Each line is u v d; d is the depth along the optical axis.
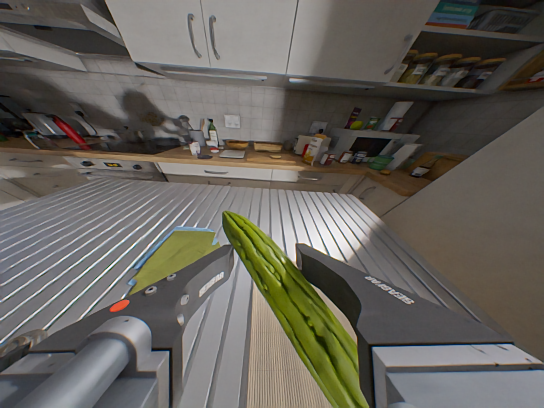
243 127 1.124
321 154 0.881
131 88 0.939
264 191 0.697
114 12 0.523
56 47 0.706
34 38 0.635
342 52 0.590
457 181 0.460
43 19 0.478
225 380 0.189
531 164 0.337
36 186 1.033
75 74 0.889
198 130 1.092
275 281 0.083
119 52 0.725
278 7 0.505
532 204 0.331
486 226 0.393
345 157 0.863
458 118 0.835
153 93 0.959
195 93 0.953
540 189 0.323
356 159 0.878
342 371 0.058
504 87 0.644
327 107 0.999
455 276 0.443
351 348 0.064
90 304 0.252
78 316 0.237
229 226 0.125
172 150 0.935
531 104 0.609
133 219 0.456
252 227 0.122
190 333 0.227
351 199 0.685
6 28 0.565
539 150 0.329
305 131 1.138
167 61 0.624
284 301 0.076
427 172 0.739
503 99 0.682
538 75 0.566
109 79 0.904
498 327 0.262
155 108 1.031
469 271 0.416
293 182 0.936
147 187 0.654
